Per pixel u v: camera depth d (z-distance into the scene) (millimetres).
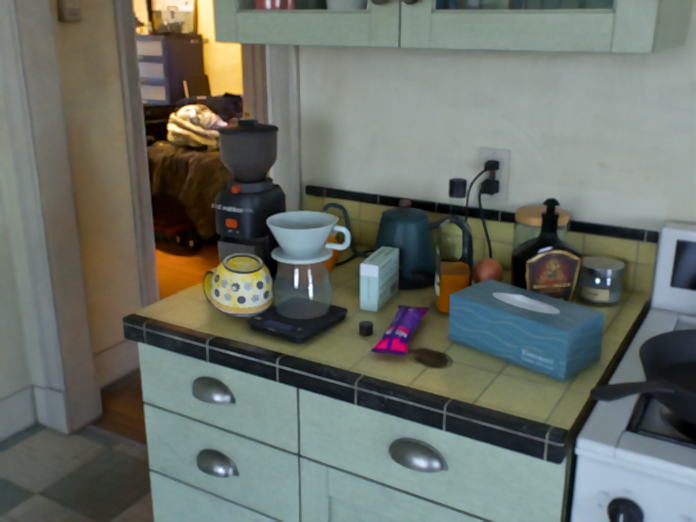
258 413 1376
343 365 1253
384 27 1347
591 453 1034
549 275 1405
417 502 1243
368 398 1193
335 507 1352
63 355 2676
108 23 2849
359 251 1839
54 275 2585
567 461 1094
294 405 1325
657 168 1500
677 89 1444
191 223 5117
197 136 4770
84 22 2756
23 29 2339
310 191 1920
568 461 1104
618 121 1513
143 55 6707
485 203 1705
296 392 1316
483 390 1171
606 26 1161
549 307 1263
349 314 1461
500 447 1095
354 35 1382
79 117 2803
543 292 1414
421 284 1586
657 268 1457
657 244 1529
